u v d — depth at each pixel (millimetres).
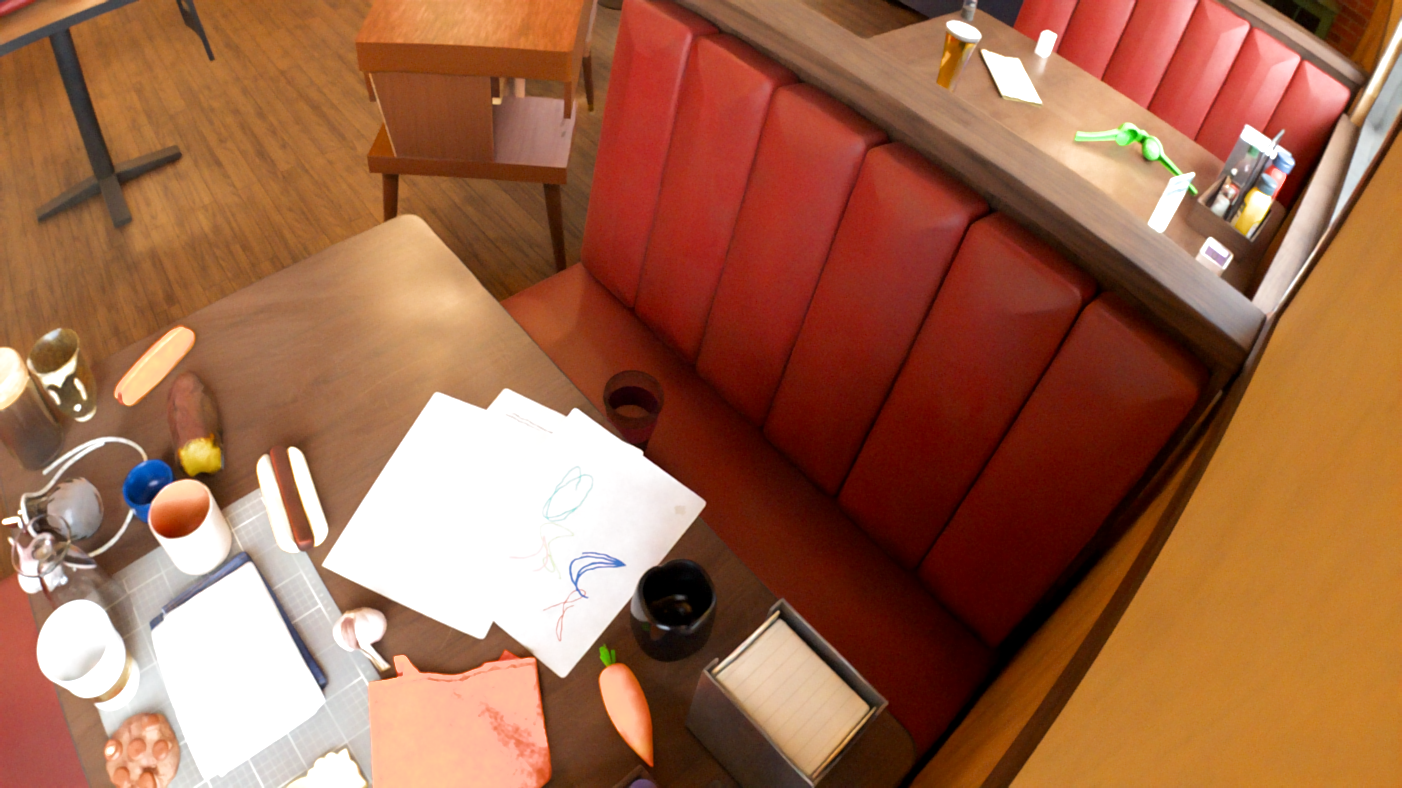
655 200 1463
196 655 748
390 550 891
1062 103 1899
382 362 1073
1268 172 1525
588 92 2864
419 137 1871
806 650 737
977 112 1090
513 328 1145
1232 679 246
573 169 2698
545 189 2015
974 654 1225
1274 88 1982
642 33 1317
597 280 1684
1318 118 1907
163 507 809
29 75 2849
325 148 2636
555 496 970
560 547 926
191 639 758
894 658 1195
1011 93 1857
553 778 753
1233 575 343
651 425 1319
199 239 2267
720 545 956
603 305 1628
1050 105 1877
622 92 1401
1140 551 681
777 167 1204
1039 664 841
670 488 996
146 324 2018
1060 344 985
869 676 1171
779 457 1438
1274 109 2014
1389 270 394
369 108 2827
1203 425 975
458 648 829
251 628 780
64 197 2274
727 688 704
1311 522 275
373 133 2721
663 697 824
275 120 2725
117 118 2664
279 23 3240
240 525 877
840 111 1151
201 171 2489
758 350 1371
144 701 719
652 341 1584
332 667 788
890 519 1270
